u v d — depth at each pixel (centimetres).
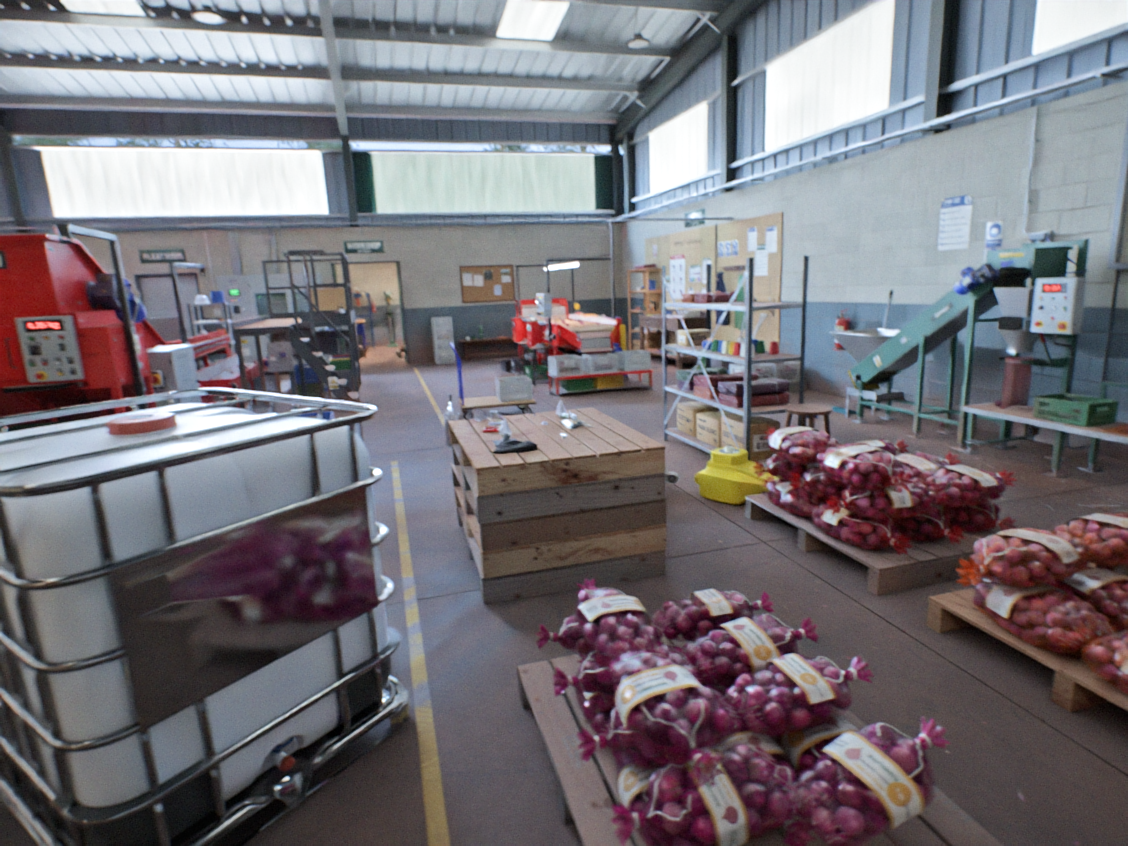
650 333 1304.6
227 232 1262.7
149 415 211.8
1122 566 274.8
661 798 152.9
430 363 1403.9
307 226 1317.6
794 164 837.3
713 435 565.4
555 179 1432.2
